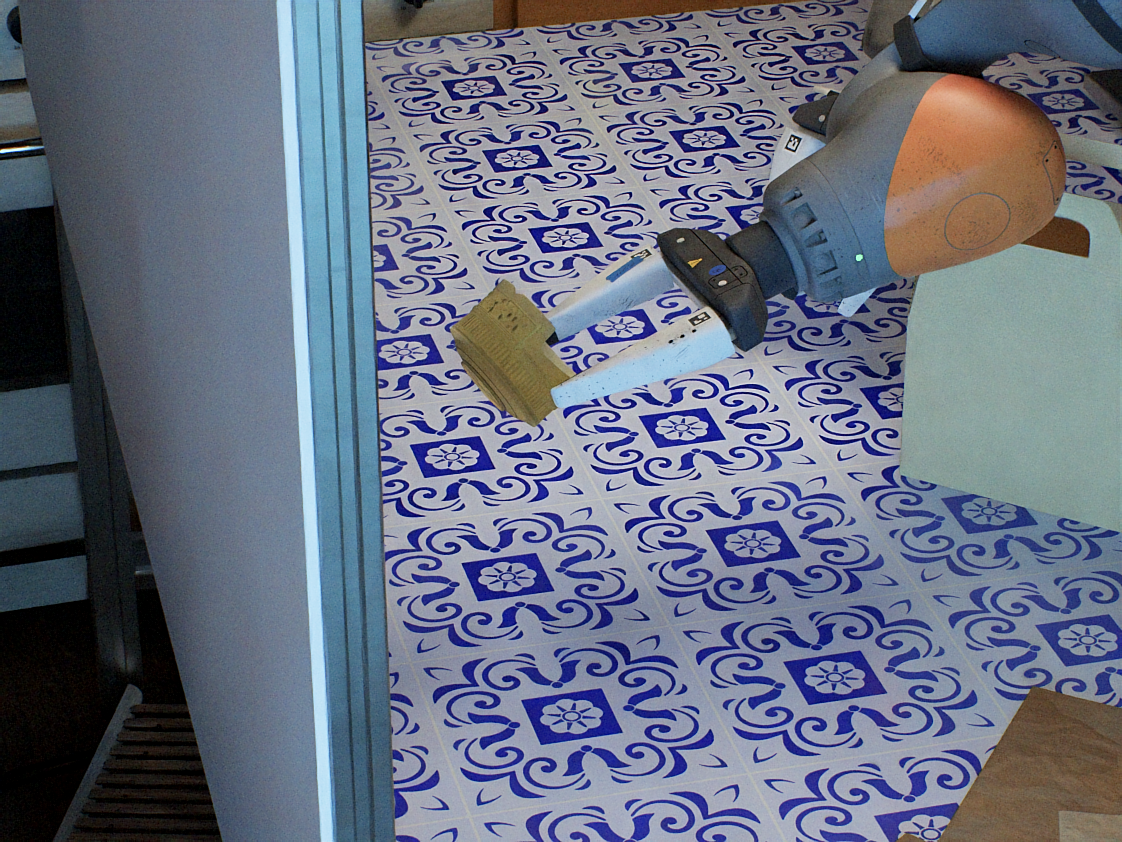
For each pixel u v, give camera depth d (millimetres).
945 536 2262
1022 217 2077
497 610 2170
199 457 1759
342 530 1330
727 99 3044
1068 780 1976
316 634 1350
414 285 2656
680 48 3172
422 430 2415
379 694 1373
